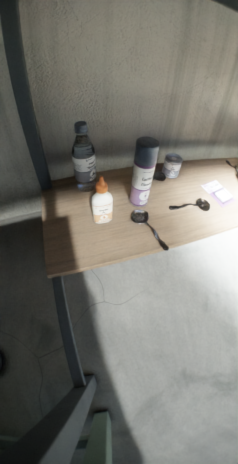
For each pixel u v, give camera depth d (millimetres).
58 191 587
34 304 570
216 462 216
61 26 293
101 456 151
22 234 726
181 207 556
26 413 350
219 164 711
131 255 466
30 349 481
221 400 375
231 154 825
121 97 505
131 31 340
